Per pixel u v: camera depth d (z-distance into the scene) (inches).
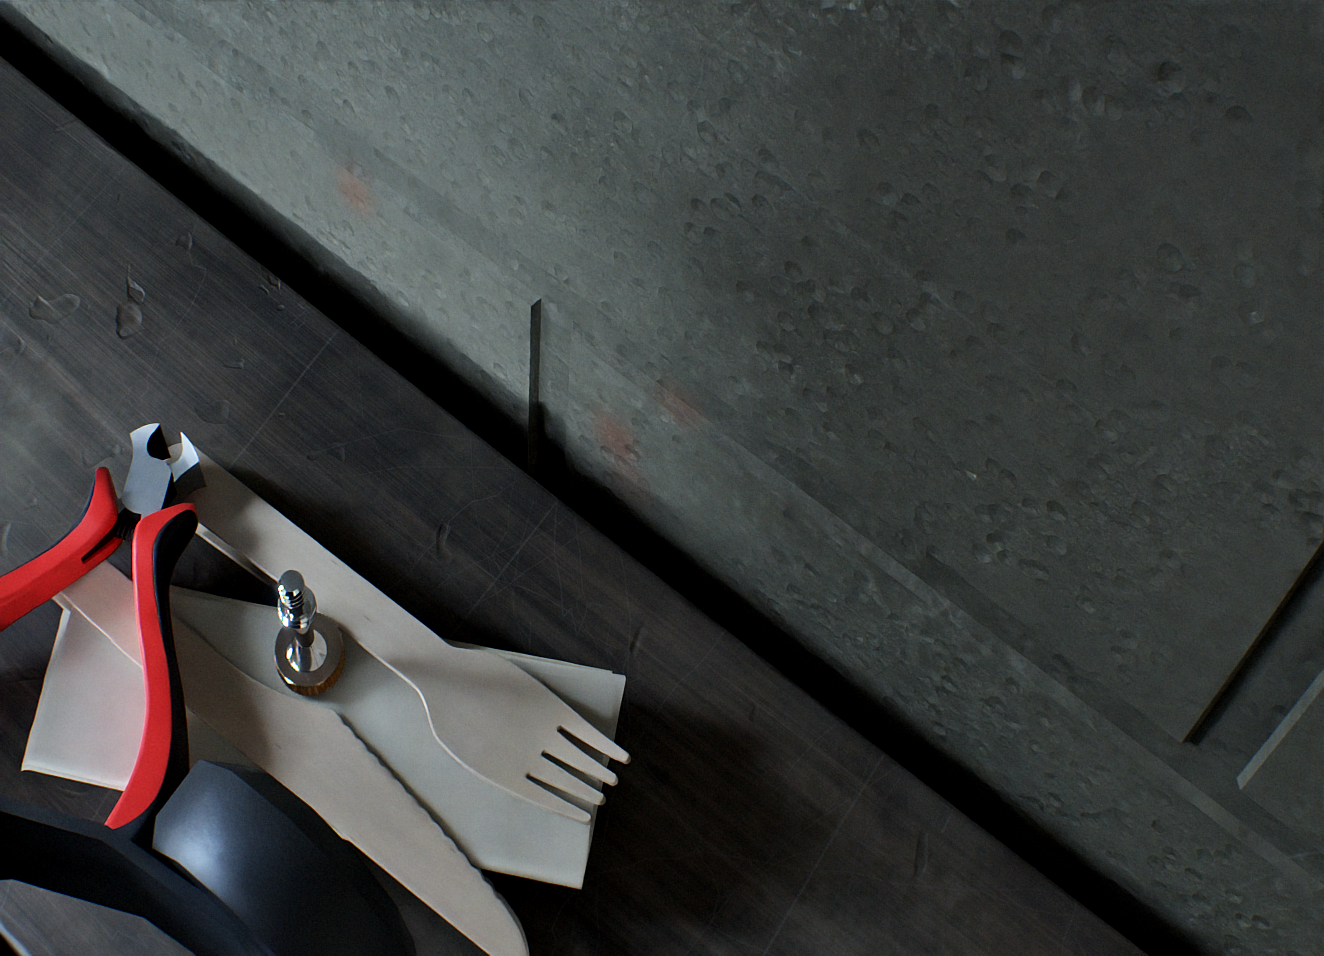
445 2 14.24
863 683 16.78
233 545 15.87
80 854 7.85
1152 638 13.28
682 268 14.44
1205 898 15.06
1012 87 10.71
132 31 18.47
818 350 13.90
